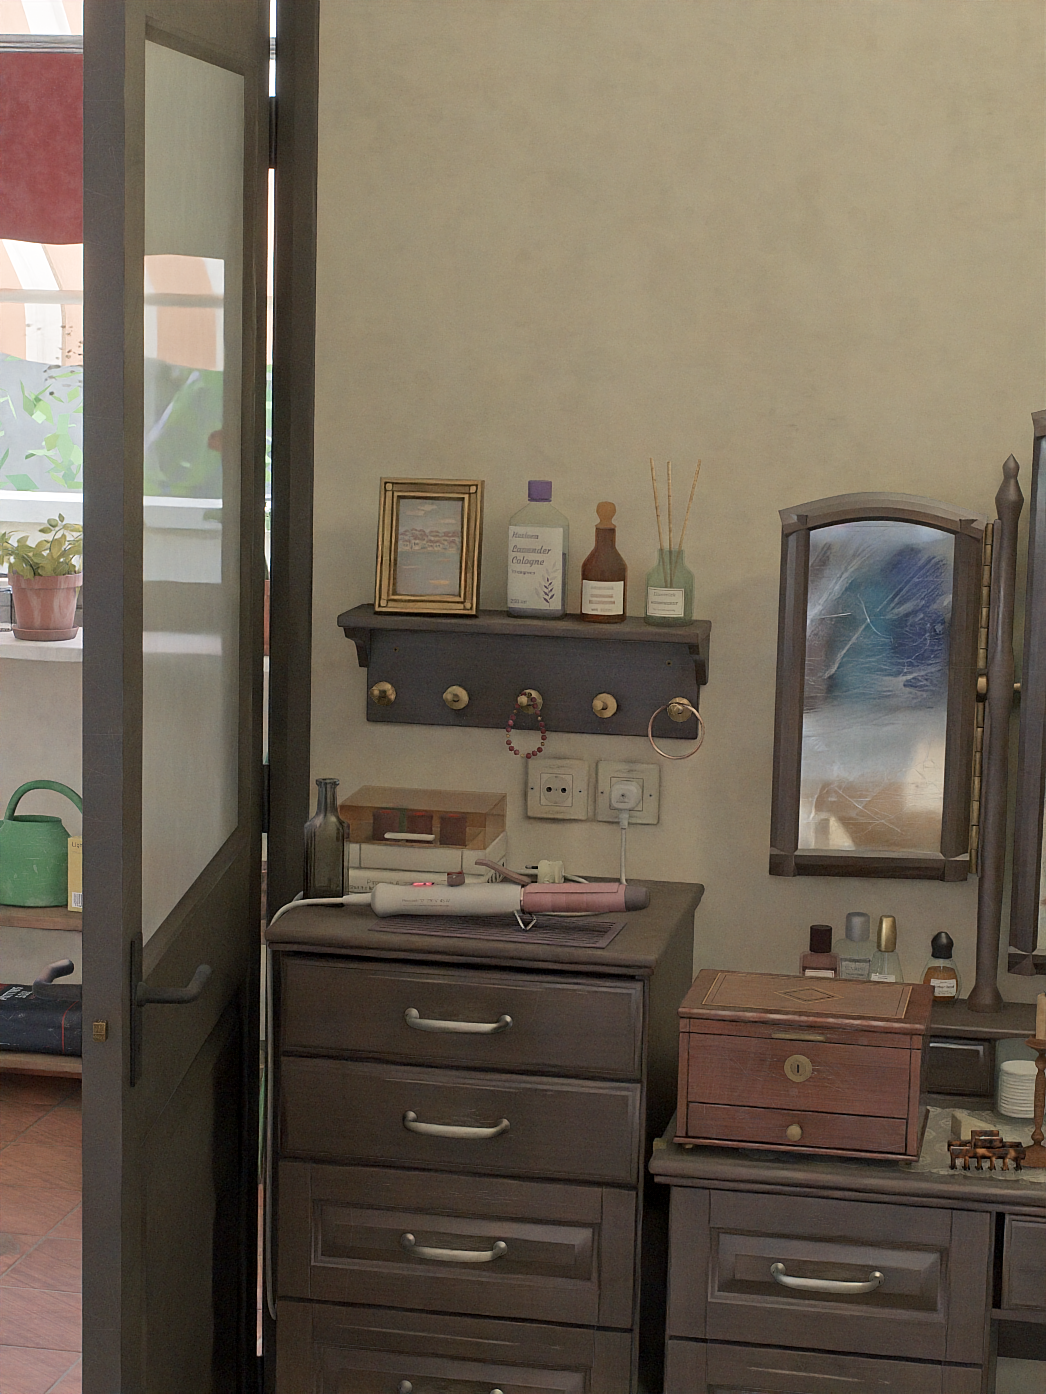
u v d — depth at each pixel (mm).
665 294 3646
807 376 3626
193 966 3322
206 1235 3505
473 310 3695
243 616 3684
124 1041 2911
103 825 2867
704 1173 3302
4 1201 5462
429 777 3794
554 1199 3413
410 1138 3436
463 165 3671
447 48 3654
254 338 3643
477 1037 3403
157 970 3088
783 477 3650
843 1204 3295
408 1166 3461
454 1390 3472
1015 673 3629
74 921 5878
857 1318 3311
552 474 3706
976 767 3580
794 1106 3305
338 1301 3500
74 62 5405
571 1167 3403
